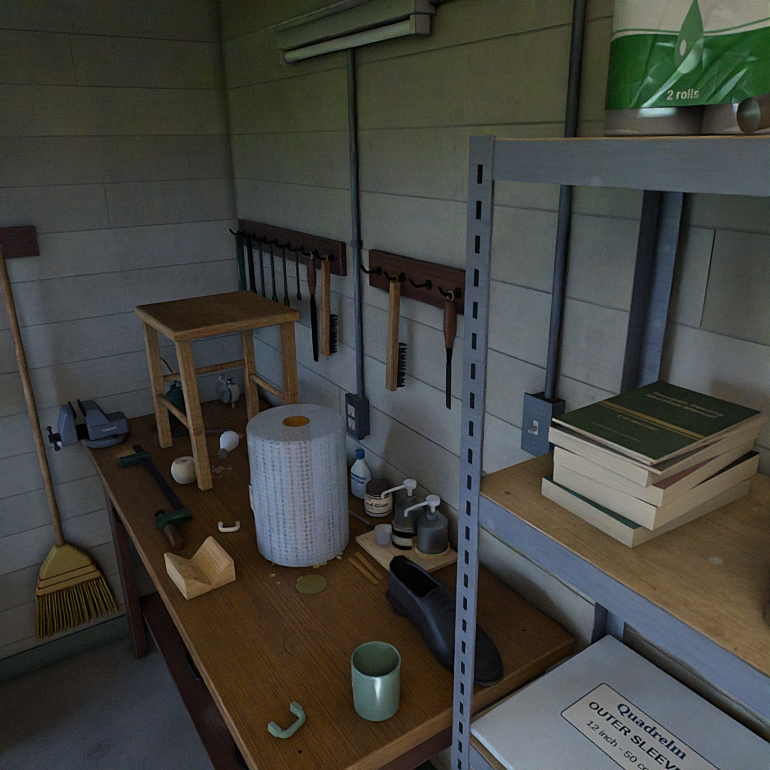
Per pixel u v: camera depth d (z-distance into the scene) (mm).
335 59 1594
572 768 912
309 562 1469
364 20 1380
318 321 1958
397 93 1415
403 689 1143
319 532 1452
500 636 1262
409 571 1353
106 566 2446
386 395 1710
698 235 909
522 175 670
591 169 598
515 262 1218
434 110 1324
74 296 2124
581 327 1116
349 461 1972
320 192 1790
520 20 1095
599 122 1006
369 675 1138
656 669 1079
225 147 2252
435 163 1355
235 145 2221
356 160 1594
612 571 685
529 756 930
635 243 995
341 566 1476
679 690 1037
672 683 1051
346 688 1147
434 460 1581
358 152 1590
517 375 1274
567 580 734
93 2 1928
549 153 635
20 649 2357
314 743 1043
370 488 1650
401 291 1522
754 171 479
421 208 1425
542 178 648
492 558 1463
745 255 860
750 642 587
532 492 839
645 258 946
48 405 2175
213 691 1157
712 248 897
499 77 1159
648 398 846
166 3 2031
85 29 1936
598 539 740
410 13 1252
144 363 2309
